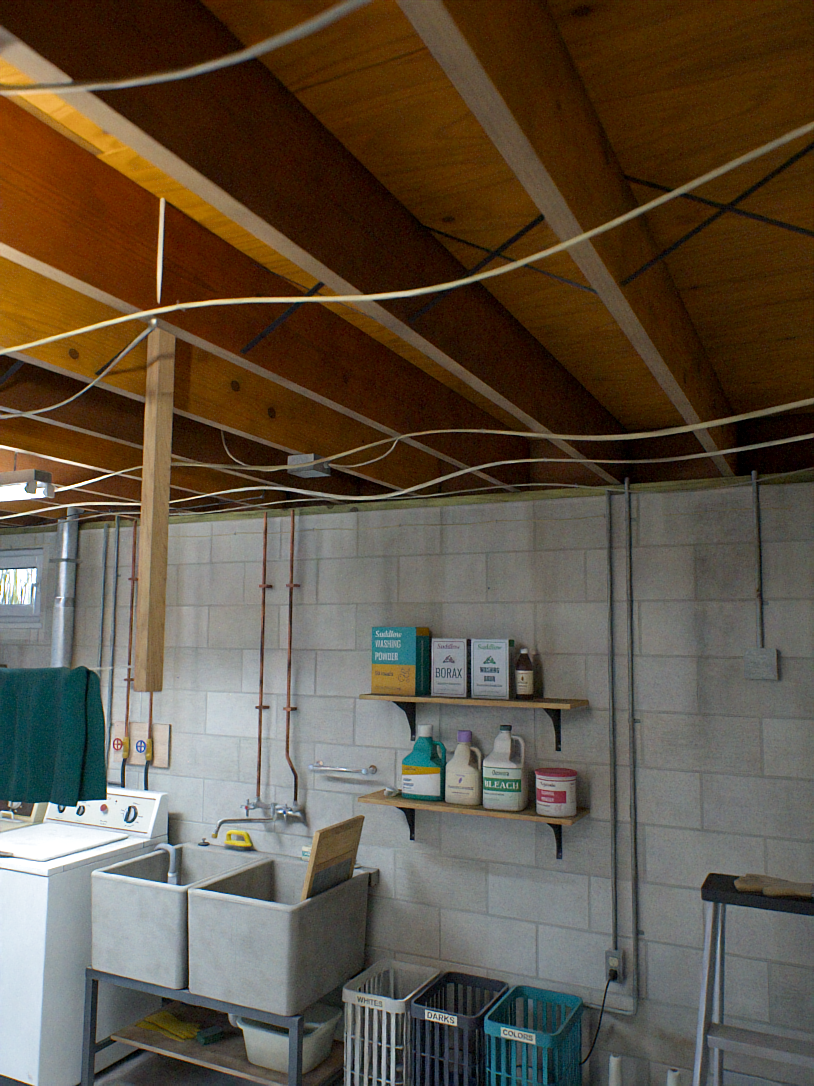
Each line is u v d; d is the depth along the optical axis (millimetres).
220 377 2424
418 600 3623
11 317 1809
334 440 2969
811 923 2859
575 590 3325
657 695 3150
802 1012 2847
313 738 3789
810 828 2887
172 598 4226
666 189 1483
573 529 3351
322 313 2151
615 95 1317
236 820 3707
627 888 3133
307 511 3931
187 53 1102
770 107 1344
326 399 2164
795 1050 1930
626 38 1193
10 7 862
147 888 3328
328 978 3221
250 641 3991
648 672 3172
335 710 3752
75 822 4085
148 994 3825
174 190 1610
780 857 2919
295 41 1205
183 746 4108
